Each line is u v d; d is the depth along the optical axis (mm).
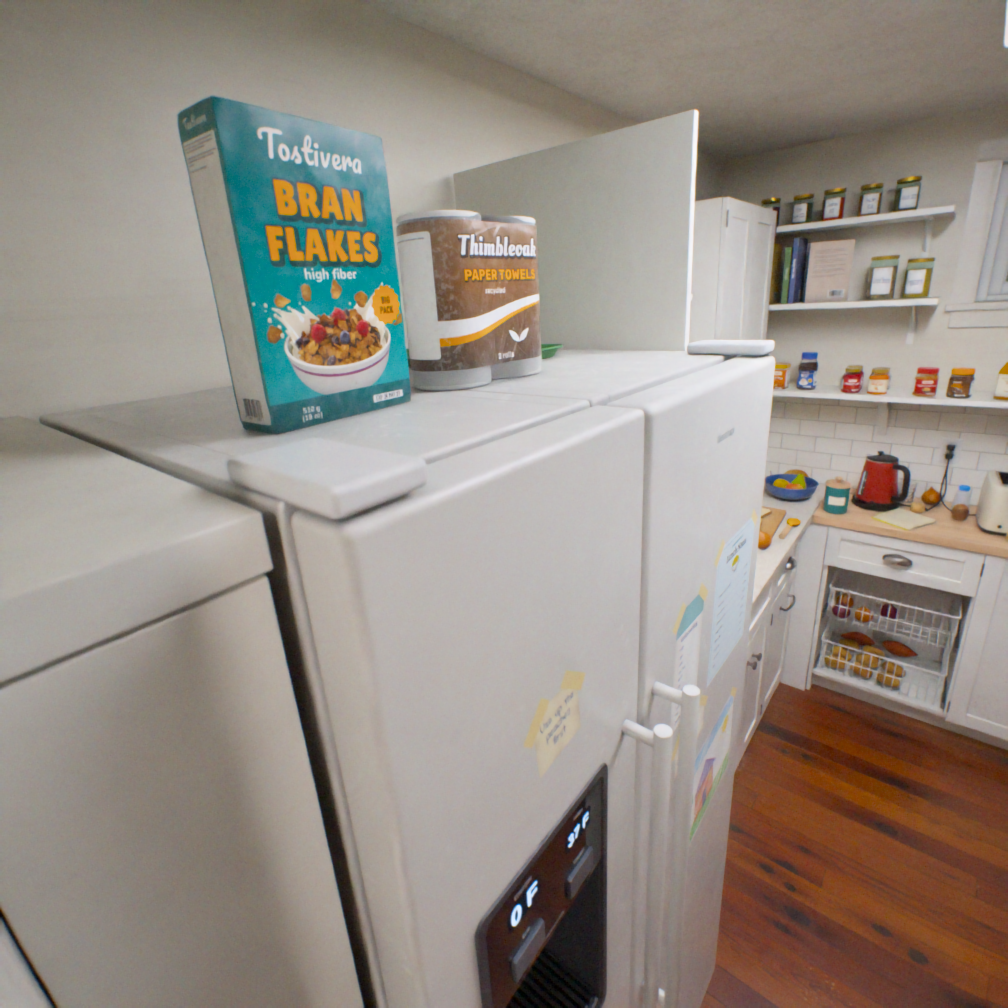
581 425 518
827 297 2380
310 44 998
